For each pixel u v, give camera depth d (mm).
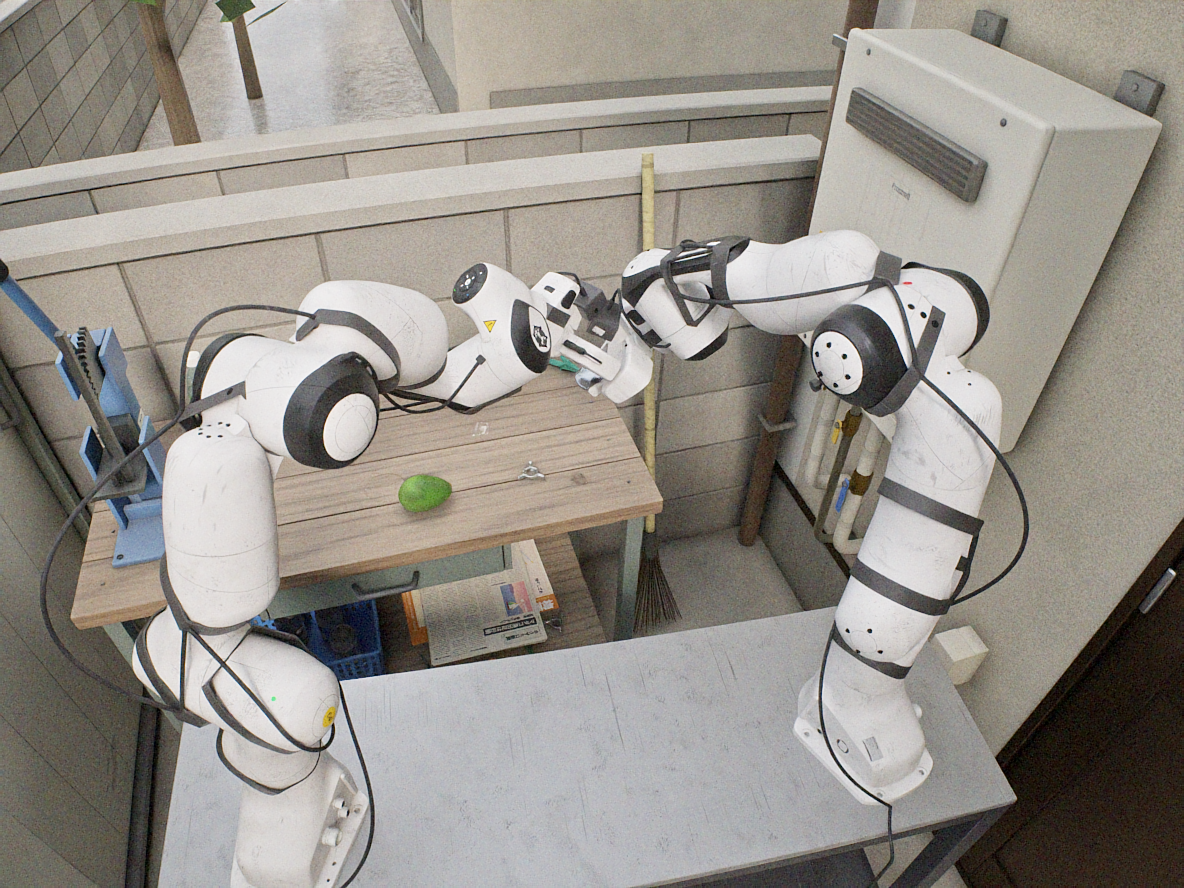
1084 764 1338
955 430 768
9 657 1370
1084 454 1227
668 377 2047
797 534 2280
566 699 1208
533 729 1169
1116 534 1190
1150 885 1225
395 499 1507
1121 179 997
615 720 1182
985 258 1054
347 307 779
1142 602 1155
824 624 1316
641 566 2143
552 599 1923
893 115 1145
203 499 703
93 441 1333
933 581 869
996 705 1545
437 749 1142
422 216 1553
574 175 1607
